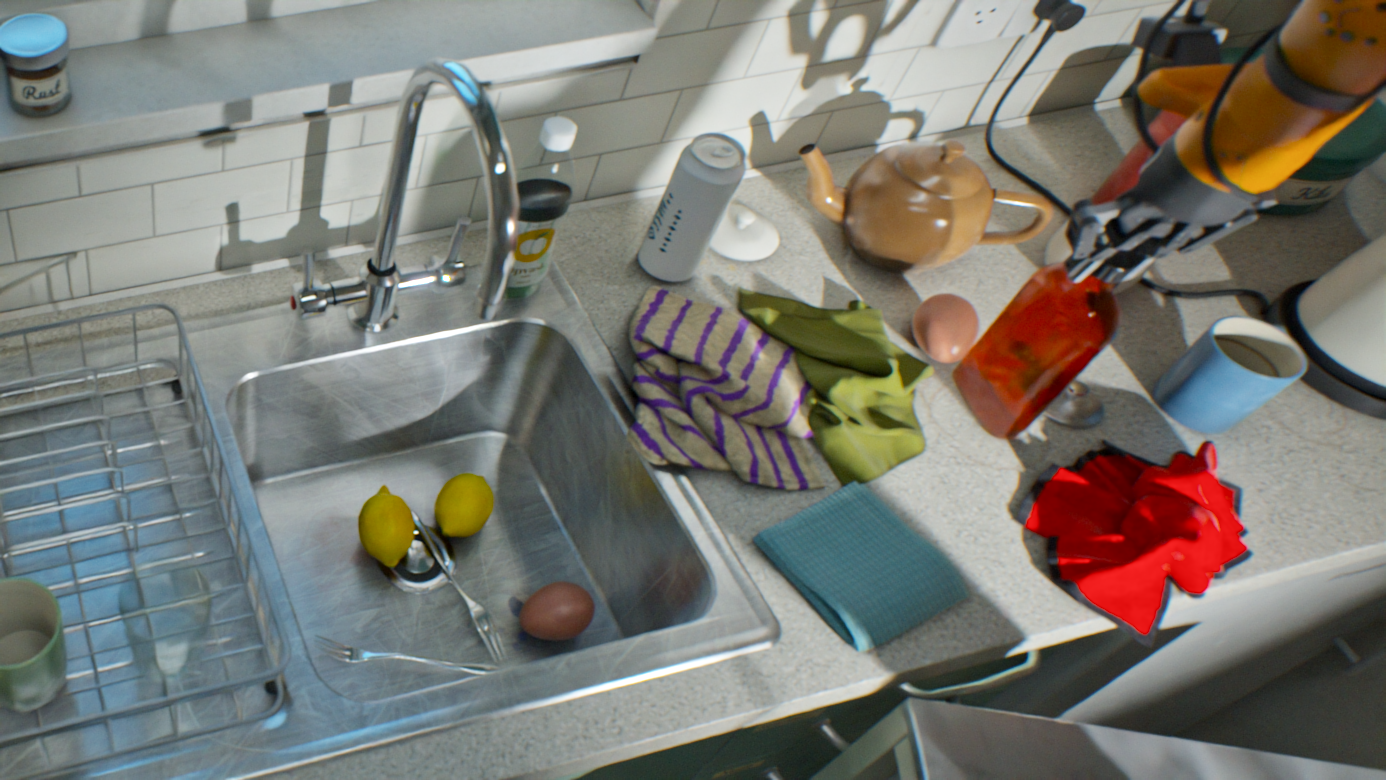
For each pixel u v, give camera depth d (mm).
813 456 1140
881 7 1237
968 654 1011
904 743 1015
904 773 1008
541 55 1139
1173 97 894
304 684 996
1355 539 1078
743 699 987
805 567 1044
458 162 1258
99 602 1053
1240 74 890
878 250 1258
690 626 1026
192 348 1229
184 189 1188
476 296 946
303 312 1193
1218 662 1391
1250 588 1081
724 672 1002
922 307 1204
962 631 1024
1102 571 1027
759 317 1234
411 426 1347
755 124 1333
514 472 1353
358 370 1246
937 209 1206
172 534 1096
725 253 1299
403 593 1257
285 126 1155
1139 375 1199
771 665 1005
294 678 999
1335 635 1445
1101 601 1037
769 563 1067
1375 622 1481
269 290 1283
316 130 1171
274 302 1272
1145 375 1199
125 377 1209
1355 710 1525
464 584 1263
